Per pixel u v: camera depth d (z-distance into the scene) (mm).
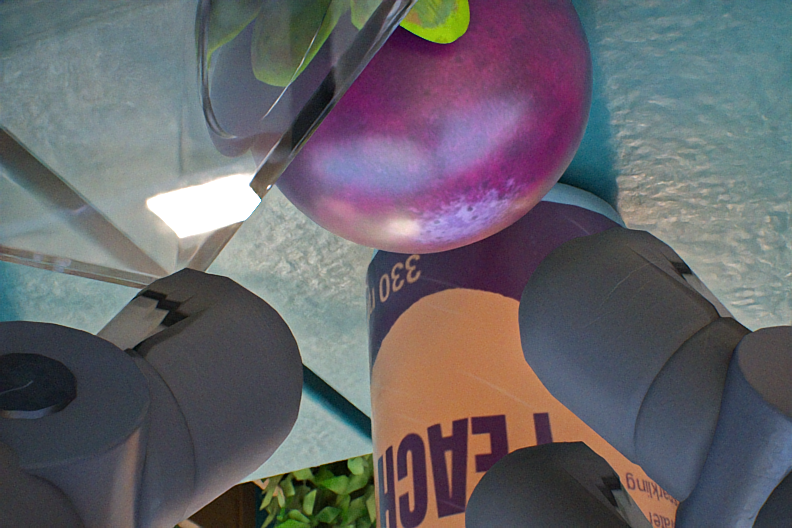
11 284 323
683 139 285
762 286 345
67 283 324
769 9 249
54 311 336
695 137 285
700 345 97
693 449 95
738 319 361
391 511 265
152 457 96
